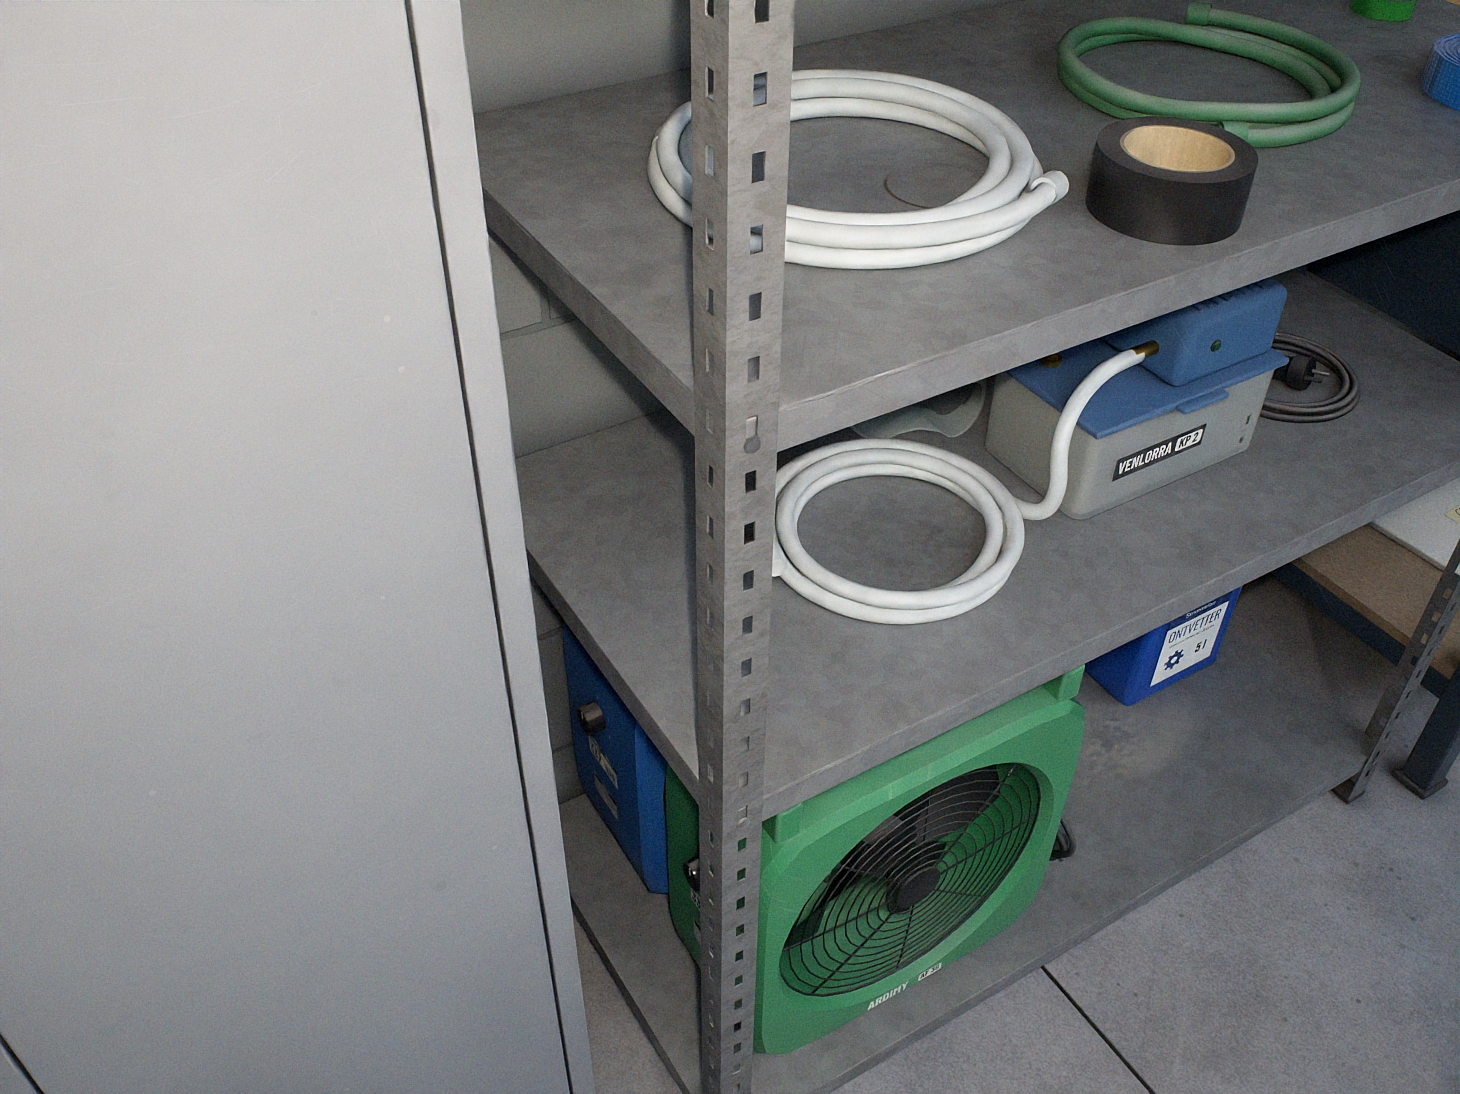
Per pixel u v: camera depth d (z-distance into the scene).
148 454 0.651
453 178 0.652
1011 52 1.210
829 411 0.791
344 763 0.849
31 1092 0.872
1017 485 1.301
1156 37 1.235
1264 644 2.074
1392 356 1.494
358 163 0.622
